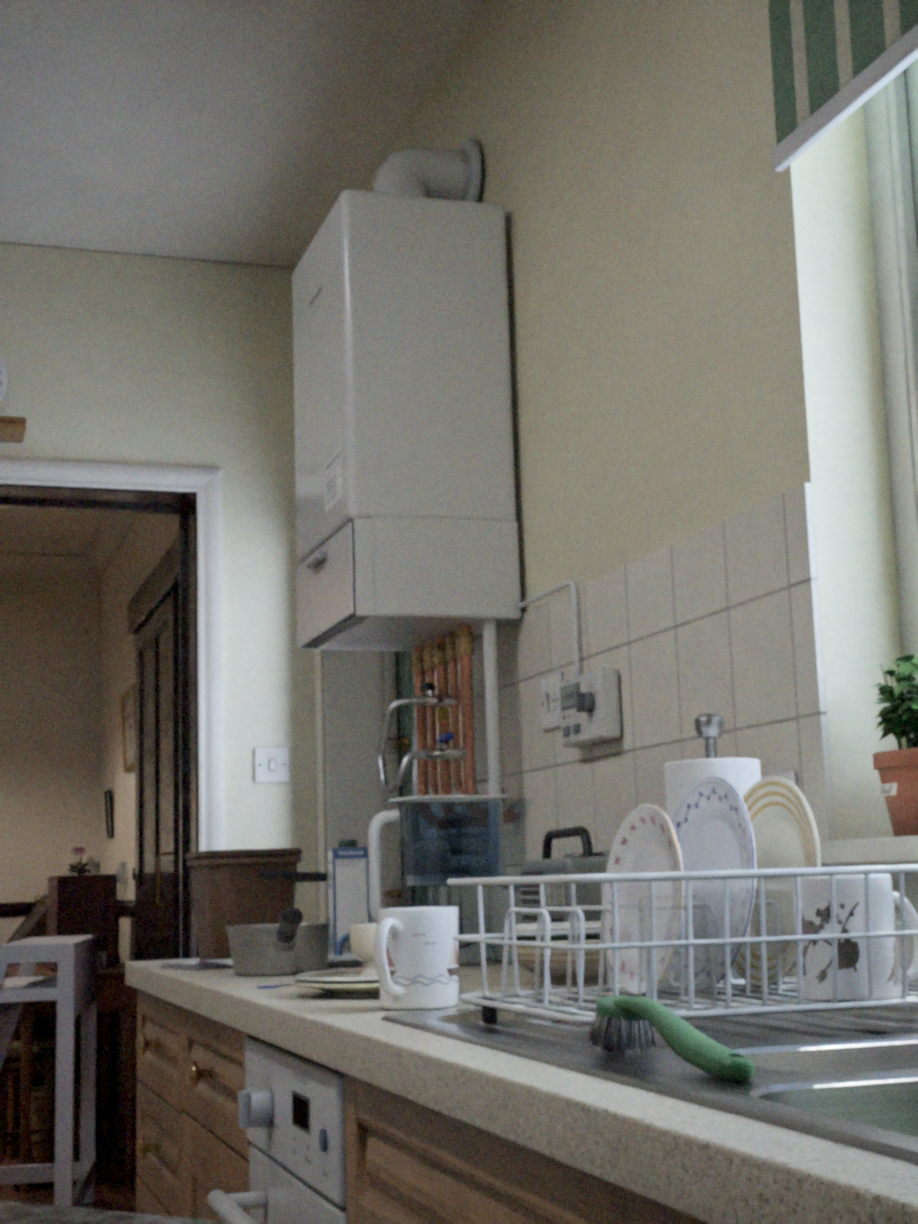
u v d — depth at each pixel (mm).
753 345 2000
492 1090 1053
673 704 2171
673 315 2215
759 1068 1023
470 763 2714
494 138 2930
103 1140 6682
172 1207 2419
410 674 4003
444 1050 1209
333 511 2748
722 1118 839
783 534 1905
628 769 2304
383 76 3270
